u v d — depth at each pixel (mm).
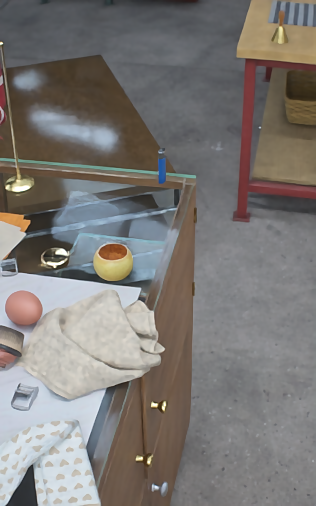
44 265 1368
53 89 3118
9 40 4826
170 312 1479
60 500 951
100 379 1108
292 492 2017
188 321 1798
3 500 950
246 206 3043
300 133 3273
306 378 2366
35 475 995
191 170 3410
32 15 5226
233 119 3816
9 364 1171
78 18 5134
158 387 1440
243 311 2632
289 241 2960
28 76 3239
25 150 2695
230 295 2703
